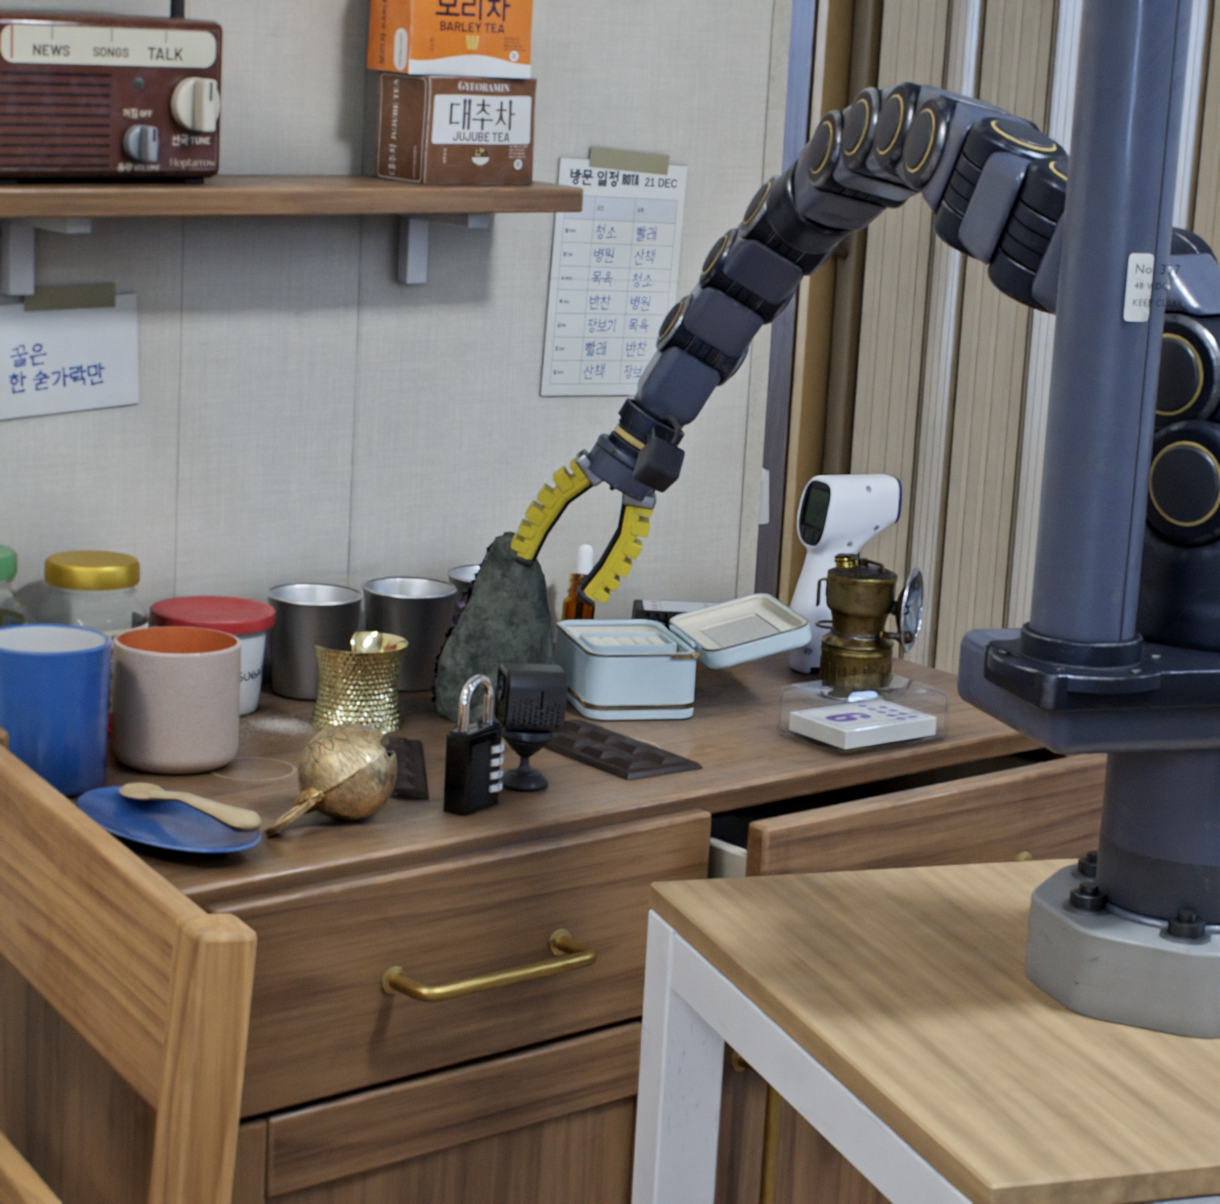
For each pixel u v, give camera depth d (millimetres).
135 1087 1448
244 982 1381
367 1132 1782
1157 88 1403
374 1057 1775
